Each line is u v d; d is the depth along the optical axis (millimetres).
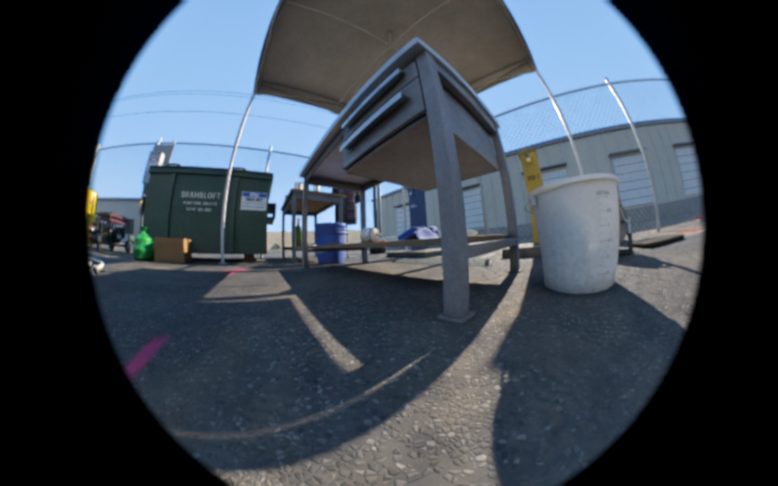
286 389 120
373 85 534
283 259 2094
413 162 672
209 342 147
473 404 105
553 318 220
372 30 1279
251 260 1584
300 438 62
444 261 342
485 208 2195
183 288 329
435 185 967
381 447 66
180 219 974
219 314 256
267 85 1527
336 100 2213
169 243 720
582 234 269
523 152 1243
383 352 223
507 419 73
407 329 298
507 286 487
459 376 153
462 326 285
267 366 151
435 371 170
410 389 142
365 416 102
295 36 1035
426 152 593
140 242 445
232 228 1388
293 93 1784
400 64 442
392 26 1246
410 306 426
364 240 817
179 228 960
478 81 1827
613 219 218
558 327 187
